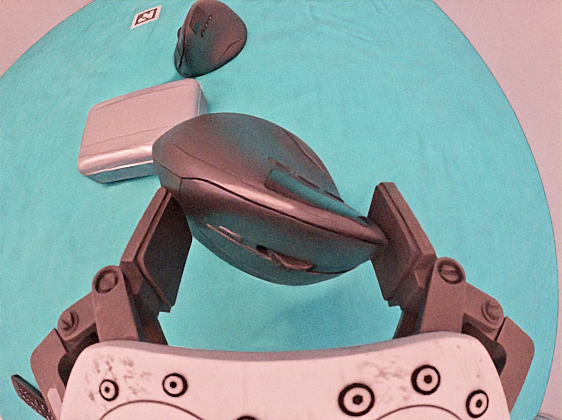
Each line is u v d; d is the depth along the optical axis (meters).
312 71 0.240
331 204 0.070
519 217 0.224
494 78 0.275
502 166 0.236
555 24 0.089
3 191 0.191
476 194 0.224
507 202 0.226
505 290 0.204
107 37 0.249
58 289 0.178
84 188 0.202
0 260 0.171
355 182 0.217
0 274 0.166
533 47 0.160
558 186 0.204
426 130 0.235
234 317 0.189
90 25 0.260
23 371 0.138
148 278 0.066
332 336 0.190
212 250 0.113
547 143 0.210
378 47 0.257
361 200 0.214
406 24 0.277
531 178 0.239
